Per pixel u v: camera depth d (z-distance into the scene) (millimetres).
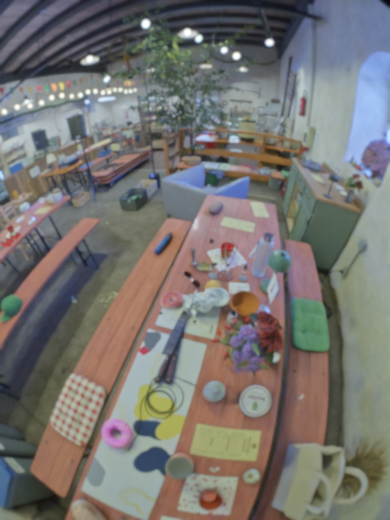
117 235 2463
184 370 610
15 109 3368
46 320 1581
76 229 1788
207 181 3433
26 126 4086
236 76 5481
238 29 2646
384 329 782
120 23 1280
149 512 251
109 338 992
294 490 315
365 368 848
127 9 1395
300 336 909
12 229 1338
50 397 1077
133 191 3077
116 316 1092
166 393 553
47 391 1108
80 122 2267
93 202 3272
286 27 2004
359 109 1014
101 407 715
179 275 914
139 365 624
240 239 1082
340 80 1089
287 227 2450
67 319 1598
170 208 2091
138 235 2432
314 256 1735
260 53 4317
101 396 749
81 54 3286
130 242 2341
